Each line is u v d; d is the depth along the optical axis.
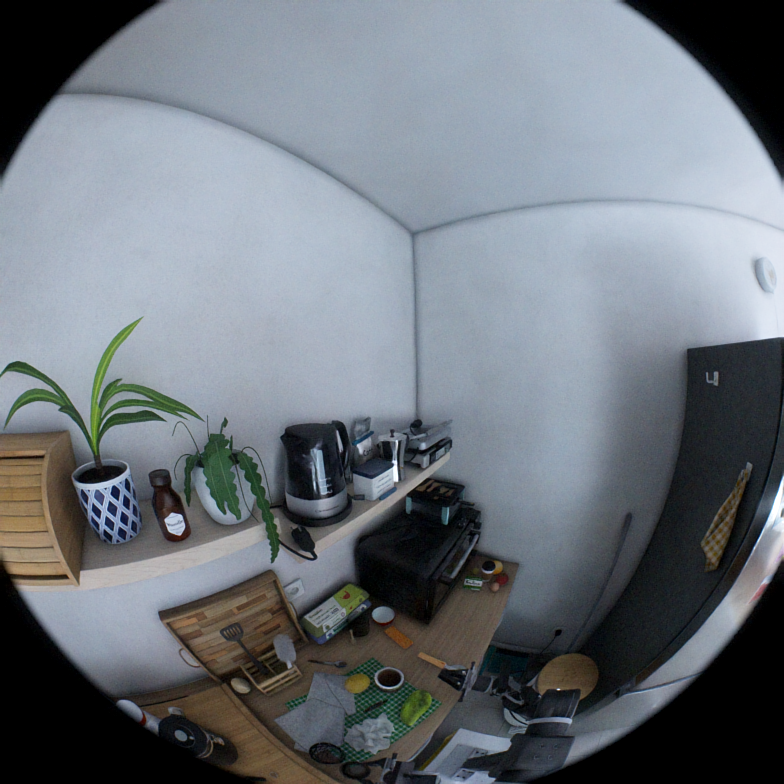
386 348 1.047
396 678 0.364
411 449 0.887
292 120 0.445
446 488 1.061
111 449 0.266
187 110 0.260
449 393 1.155
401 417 1.143
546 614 0.753
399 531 0.895
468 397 1.100
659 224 0.513
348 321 0.861
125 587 0.179
